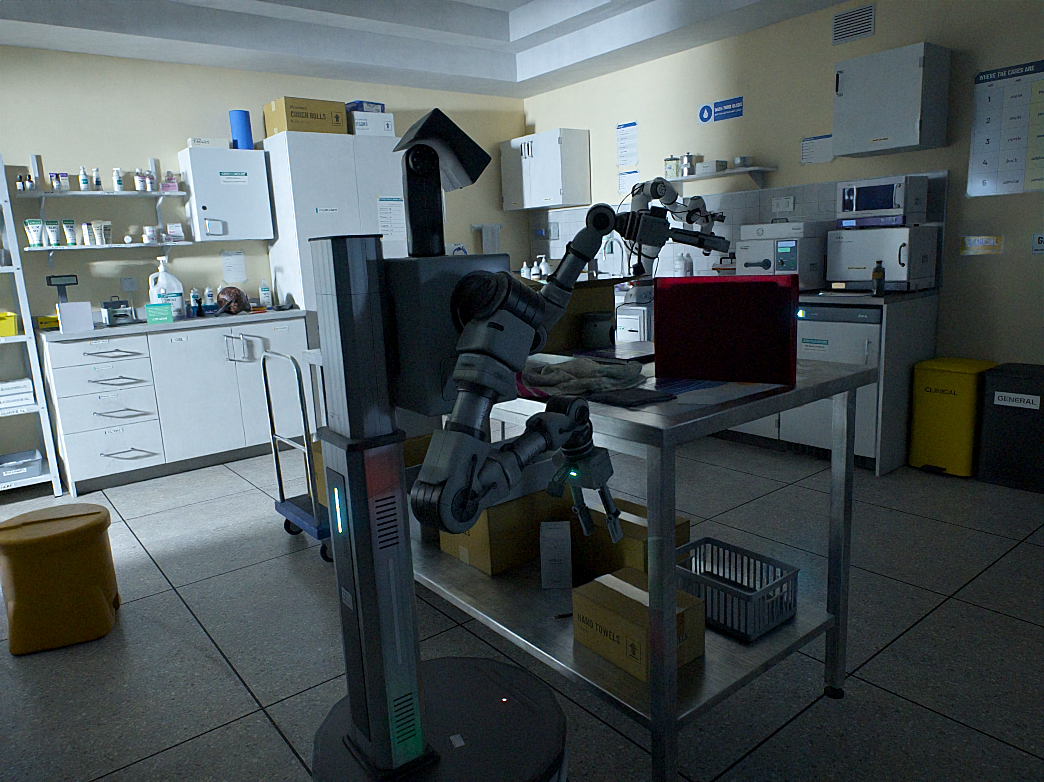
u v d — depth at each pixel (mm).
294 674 2188
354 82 5261
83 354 3893
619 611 1707
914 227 3611
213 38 4191
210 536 3317
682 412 1414
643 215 1559
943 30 3644
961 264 3747
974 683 1982
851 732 1814
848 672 2060
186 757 1845
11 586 2347
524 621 1957
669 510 1402
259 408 4519
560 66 5154
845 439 1808
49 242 4224
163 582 2863
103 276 4427
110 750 1886
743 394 1545
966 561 2698
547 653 1798
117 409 4029
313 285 4681
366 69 4931
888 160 3949
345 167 4719
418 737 1390
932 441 3657
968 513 3143
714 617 1920
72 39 3963
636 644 1658
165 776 1781
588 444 1342
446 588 2170
